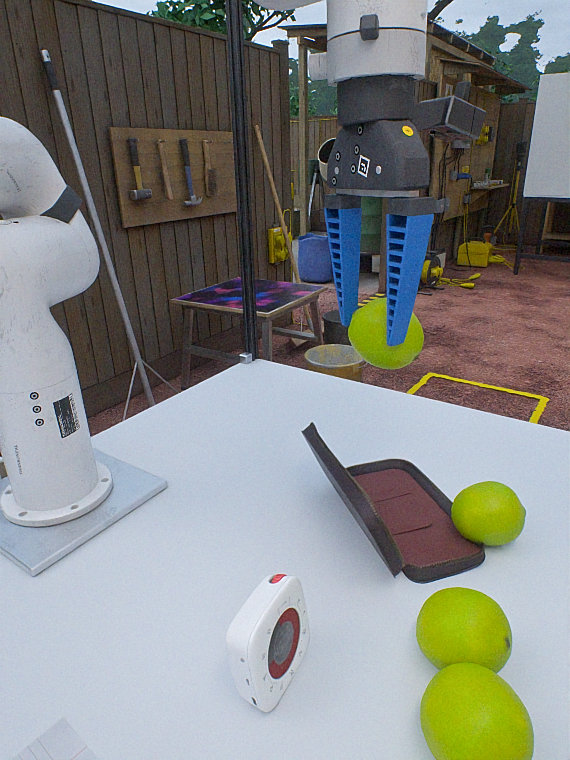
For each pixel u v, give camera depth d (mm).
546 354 3207
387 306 432
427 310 4180
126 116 2356
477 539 507
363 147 401
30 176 524
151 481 629
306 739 354
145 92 2408
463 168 5631
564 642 419
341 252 475
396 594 472
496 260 5605
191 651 421
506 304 4298
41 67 1992
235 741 354
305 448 714
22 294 467
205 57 2666
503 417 784
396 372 2997
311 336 2861
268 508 593
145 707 377
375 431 753
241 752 347
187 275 2900
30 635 438
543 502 590
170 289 2812
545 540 532
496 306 4243
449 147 5127
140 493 606
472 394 2698
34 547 523
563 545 524
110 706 378
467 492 520
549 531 545
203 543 541
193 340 3055
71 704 380
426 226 390
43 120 2042
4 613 460
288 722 365
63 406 536
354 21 355
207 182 2804
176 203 2679
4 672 405
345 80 383
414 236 390
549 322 3818
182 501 608
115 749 350
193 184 2750
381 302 466
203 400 864
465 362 3111
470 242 5755
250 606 370
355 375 2470
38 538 536
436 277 4723
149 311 2723
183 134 2619
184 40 2536
